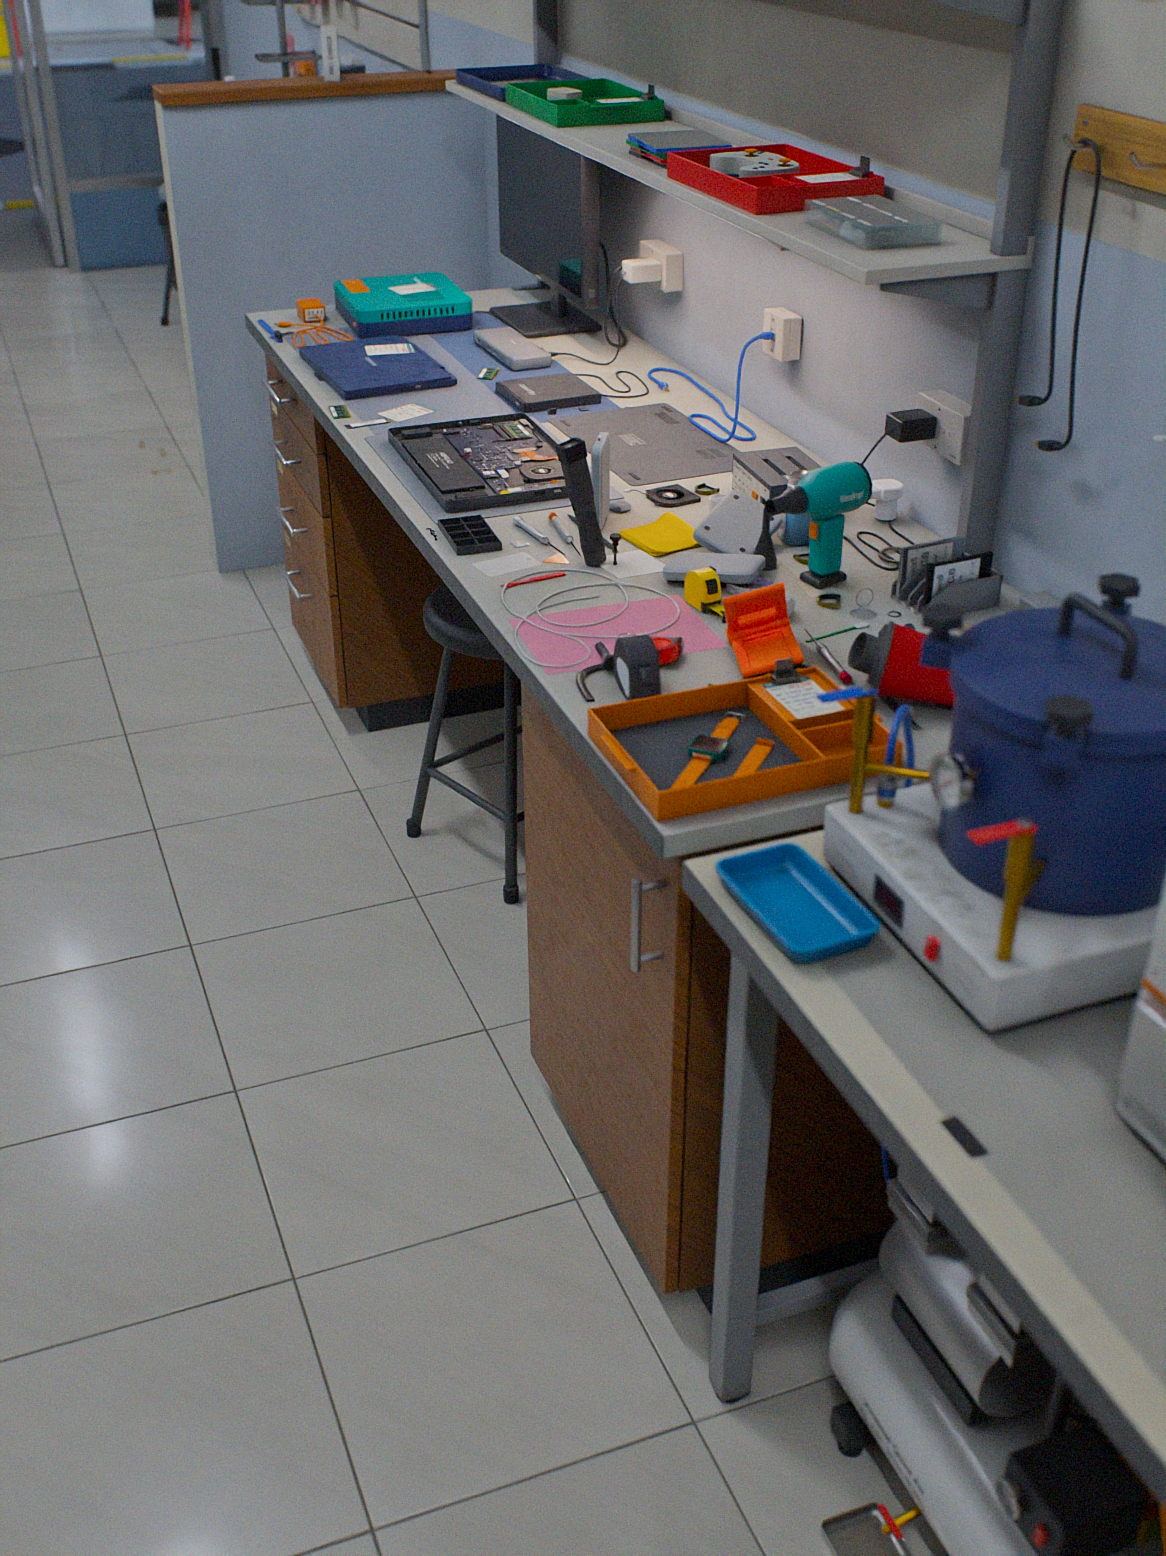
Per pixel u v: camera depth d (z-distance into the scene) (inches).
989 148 83.19
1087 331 78.75
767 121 104.03
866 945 60.09
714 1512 74.86
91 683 145.60
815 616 84.85
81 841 123.39
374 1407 79.80
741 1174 71.94
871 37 91.25
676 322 122.68
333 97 148.68
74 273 273.28
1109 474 79.23
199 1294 85.85
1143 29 71.38
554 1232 89.60
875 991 58.06
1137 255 74.47
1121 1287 46.45
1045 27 75.61
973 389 84.83
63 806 127.71
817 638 82.43
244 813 126.85
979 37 82.23
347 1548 73.31
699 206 93.56
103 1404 79.92
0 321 247.95
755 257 109.00
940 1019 56.73
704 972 72.42
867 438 99.88
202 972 109.58
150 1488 75.91
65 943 112.37
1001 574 85.07
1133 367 76.16
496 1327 84.00
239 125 146.91
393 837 123.89
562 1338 83.39
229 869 120.18
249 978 109.02
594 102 115.97
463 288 161.54
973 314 87.20
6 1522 74.39
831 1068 55.71
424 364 120.66
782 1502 75.32
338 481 125.87
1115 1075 54.22
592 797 78.01
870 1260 80.32
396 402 115.24
